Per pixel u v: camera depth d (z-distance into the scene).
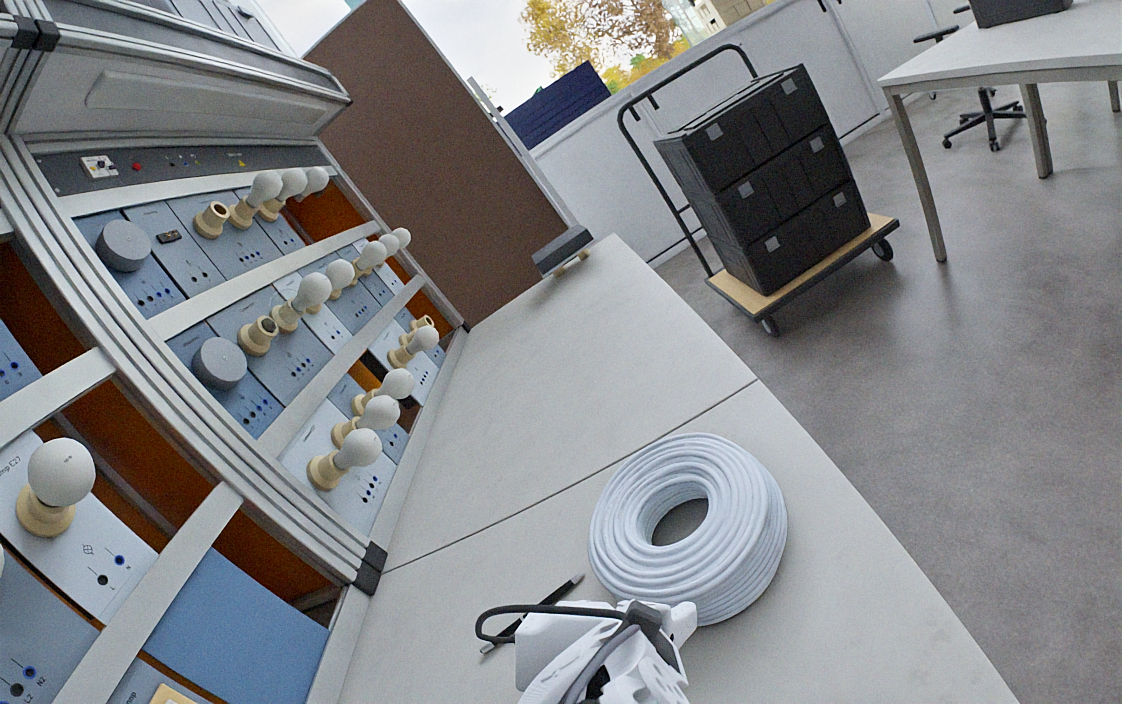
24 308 0.367
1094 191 0.902
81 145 0.434
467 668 0.357
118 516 0.457
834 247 1.466
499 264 1.857
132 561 0.305
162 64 0.482
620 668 0.116
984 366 0.893
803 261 1.487
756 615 0.257
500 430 0.753
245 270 0.707
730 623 0.264
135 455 0.463
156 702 0.235
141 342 0.432
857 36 2.363
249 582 0.412
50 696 0.164
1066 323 0.762
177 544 0.356
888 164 2.074
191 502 0.497
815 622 0.227
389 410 0.675
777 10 2.344
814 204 1.402
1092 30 0.443
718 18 2.444
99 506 0.303
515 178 1.714
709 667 0.245
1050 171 1.111
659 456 0.385
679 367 0.579
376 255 0.975
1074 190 0.980
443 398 1.094
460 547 0.536
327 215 1.342
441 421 0.967
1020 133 1.410
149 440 0.452
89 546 0.273
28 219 0.330
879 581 0.219
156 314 0.487
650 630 0.125
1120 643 0.293
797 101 1.256
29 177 0.339
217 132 0.780
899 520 0.789
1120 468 0.468
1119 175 0.839
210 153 0.741
